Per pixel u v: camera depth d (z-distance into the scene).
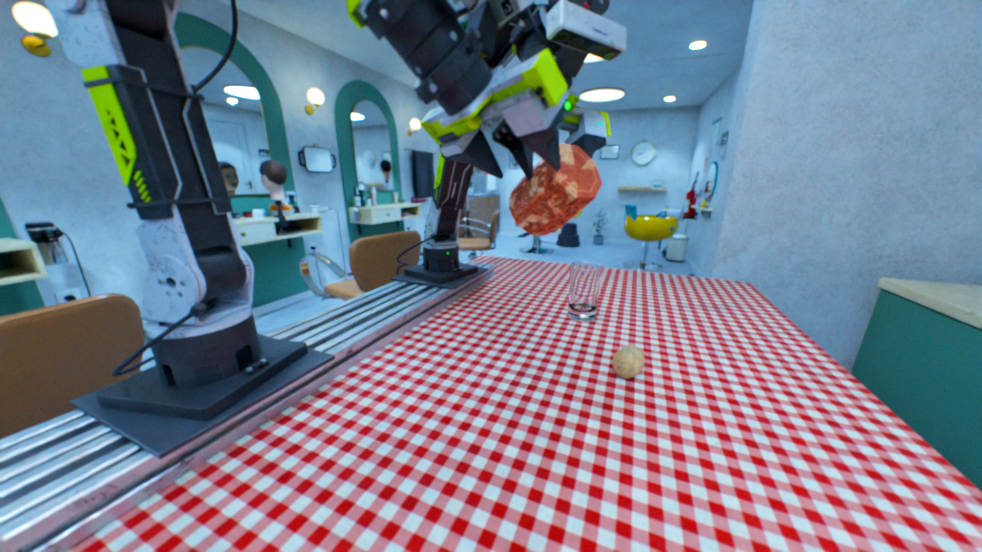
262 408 0.387
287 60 2.695
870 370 0.871
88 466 0.280
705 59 3.188
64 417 0.337
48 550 0.243
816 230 0.965
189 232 0.329
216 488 0.305
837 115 0.885
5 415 0.721
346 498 0.296
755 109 0.943
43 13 1.487
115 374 0.335
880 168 0.882
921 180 0.860
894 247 0.913
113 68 0.276
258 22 2.463
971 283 0.877
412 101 4.261
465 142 0.359
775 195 0.978
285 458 0.338
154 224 0.319
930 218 0.873
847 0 0.824
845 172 0.909
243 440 0.361
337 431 0.375
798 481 0.317
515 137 0.375
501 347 0.568
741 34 2.661
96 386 0.867
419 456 0.342
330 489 0.305
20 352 0.722
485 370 0.499
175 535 0.264
